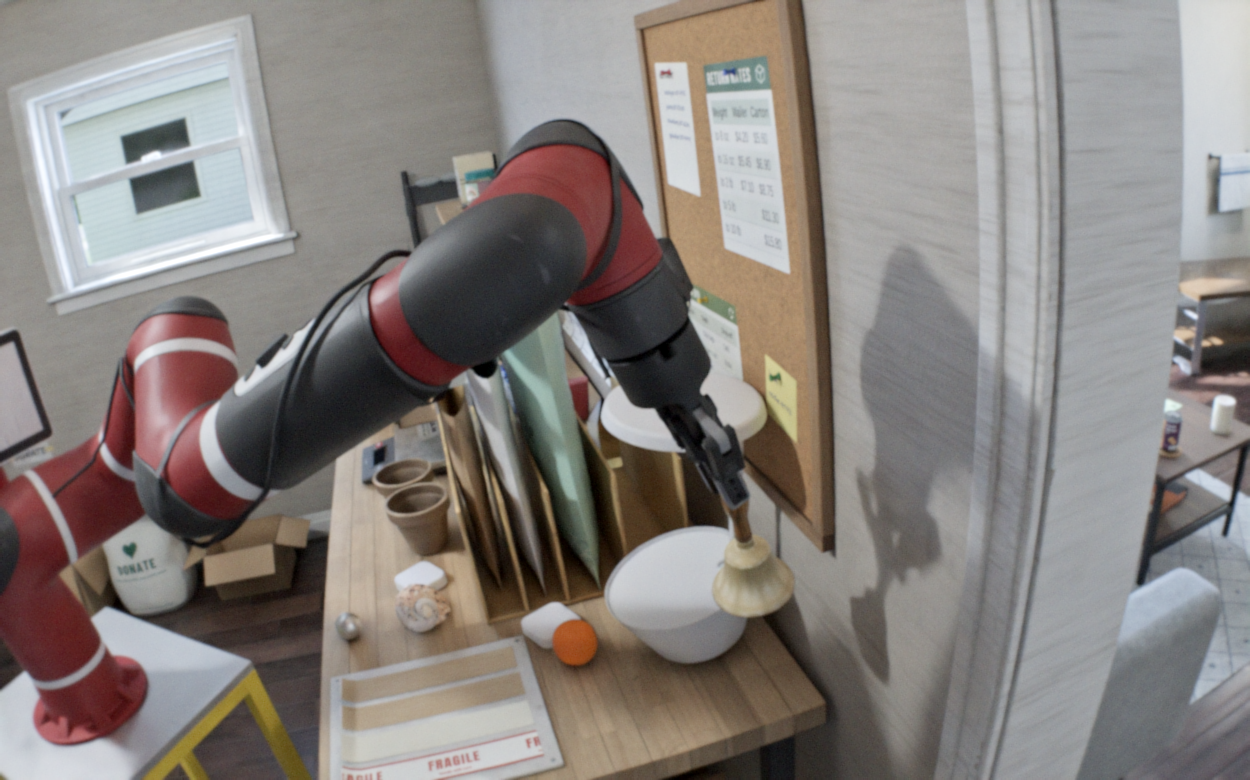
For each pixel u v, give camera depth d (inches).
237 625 105.97
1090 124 16.35
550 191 18.98
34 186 96.48
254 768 79.27
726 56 32.30
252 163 109.23
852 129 25.33
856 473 30.92
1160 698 53.14
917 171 22.50
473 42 110.06
